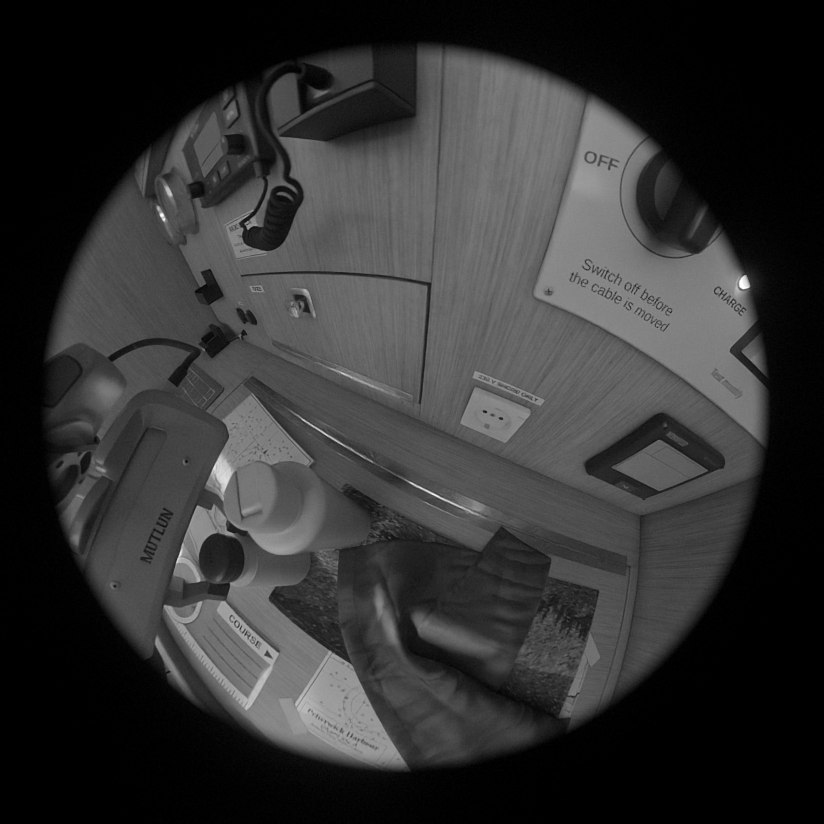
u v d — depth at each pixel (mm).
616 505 184
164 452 75
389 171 76
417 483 229
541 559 156
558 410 149
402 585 149
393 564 166
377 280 147
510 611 128
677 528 99
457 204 80
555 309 98
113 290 150
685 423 74
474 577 158
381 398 290
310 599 143
